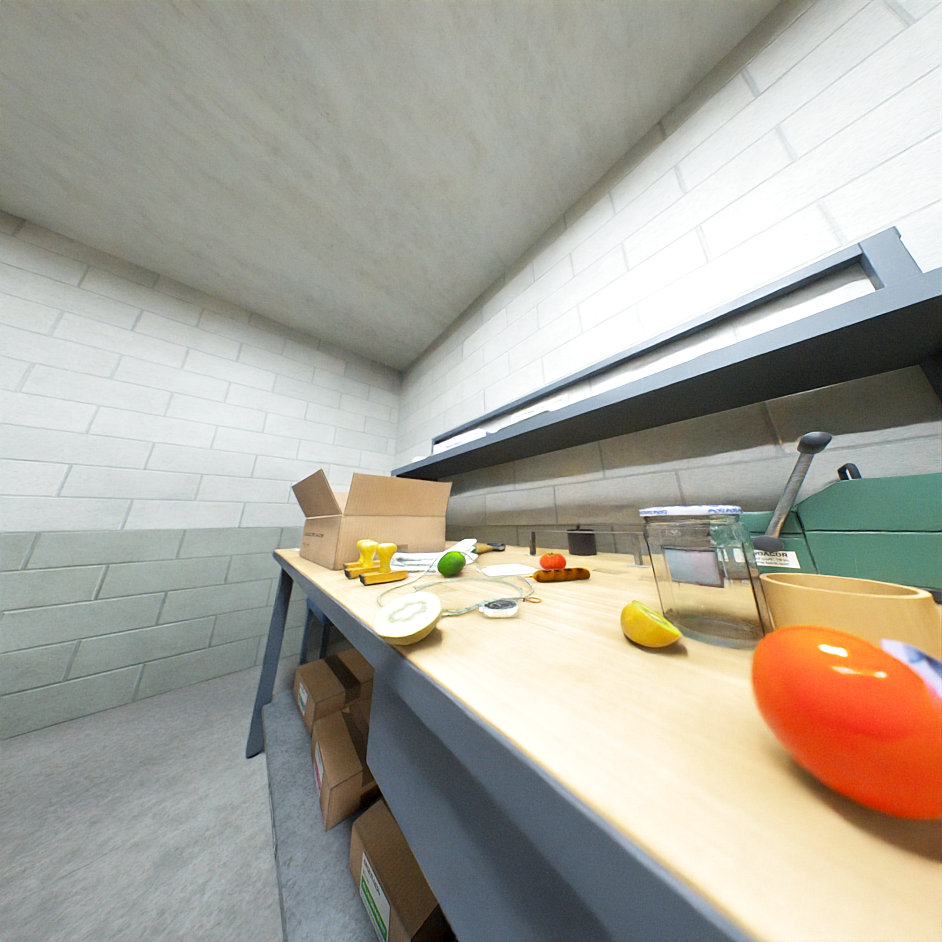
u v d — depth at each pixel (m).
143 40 0.788
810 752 0.092
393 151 1.032
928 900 0.070
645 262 0.901
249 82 0.866
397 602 0.241
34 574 1.066
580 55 0.825
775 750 0.115
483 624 0.262
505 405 1.239
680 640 0.221
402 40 0.795
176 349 1.495
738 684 0.161
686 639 0.223
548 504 1.014
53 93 0.882
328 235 1.329
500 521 1.188
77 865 0.600
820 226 0.603
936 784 0.075
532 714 0.139
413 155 1.044
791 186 0.654
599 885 0.087
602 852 0.088
